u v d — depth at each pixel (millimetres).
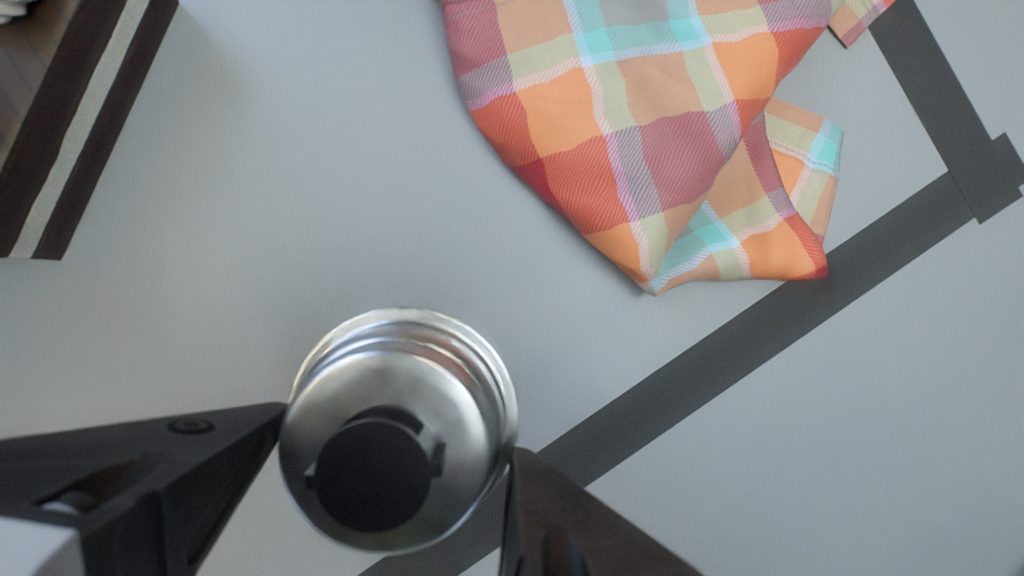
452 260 226
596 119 198
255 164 219
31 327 214
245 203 220
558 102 199
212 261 219
